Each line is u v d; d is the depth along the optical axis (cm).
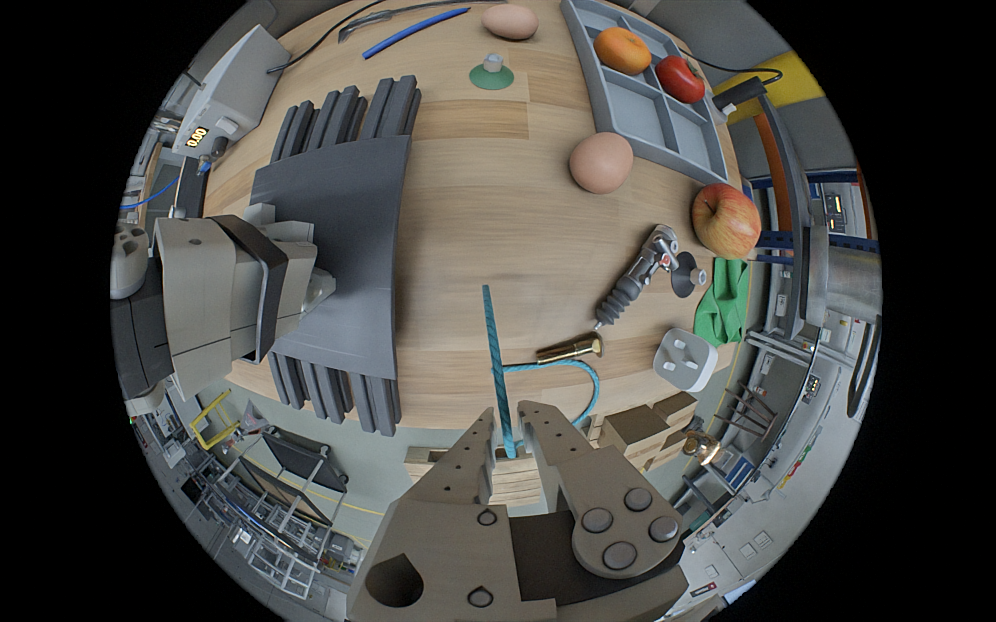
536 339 17.3
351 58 10.6
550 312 17.0
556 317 17.1
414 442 109.0
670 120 12.7
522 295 16.6
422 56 11.9
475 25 11.2
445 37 11.4
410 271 15.6
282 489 56.9
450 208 15.1
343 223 11.2
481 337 16.9
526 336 17.2
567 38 12.1
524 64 12.9
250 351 5.2
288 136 9.6
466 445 6.9
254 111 8.2
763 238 23.1
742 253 11.7
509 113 14.0
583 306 17.2
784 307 89.6
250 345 5.2
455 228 15.4
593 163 11.7
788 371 81.4
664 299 17.9
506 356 17.4
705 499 105.5
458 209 15.2
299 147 11.2
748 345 129.9
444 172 14.6
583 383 18.5
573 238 16.2
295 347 12.2
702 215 14.5
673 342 17.1
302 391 15.2
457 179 14.7
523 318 16.9
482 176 14.9
